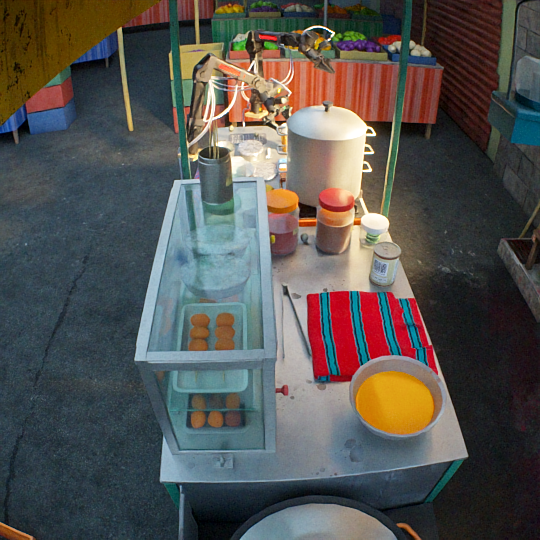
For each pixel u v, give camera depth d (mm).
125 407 1912
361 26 5538
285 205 1261
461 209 3174
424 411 882
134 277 2593
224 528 967
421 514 978
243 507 930
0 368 2022
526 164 3061
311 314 1149
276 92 1926
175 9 1000
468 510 1493
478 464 1661
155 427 1841
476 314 2355
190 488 851
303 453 870
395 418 872
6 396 1891
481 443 1742
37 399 1902
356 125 1348
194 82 1780
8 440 1696
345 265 1325
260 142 2011
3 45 261
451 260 2717
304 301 1211
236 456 864
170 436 813
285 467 845
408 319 1148
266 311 747
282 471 838
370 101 3842
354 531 757
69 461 1668
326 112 1371
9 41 269
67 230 2967
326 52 3569
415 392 920
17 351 2122
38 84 342
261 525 787
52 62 365
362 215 1498
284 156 1997
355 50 3882
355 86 3750
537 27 2464
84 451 1717
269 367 690
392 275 1229
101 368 2077
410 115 3935
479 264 2687
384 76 3694
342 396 978
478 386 1985
